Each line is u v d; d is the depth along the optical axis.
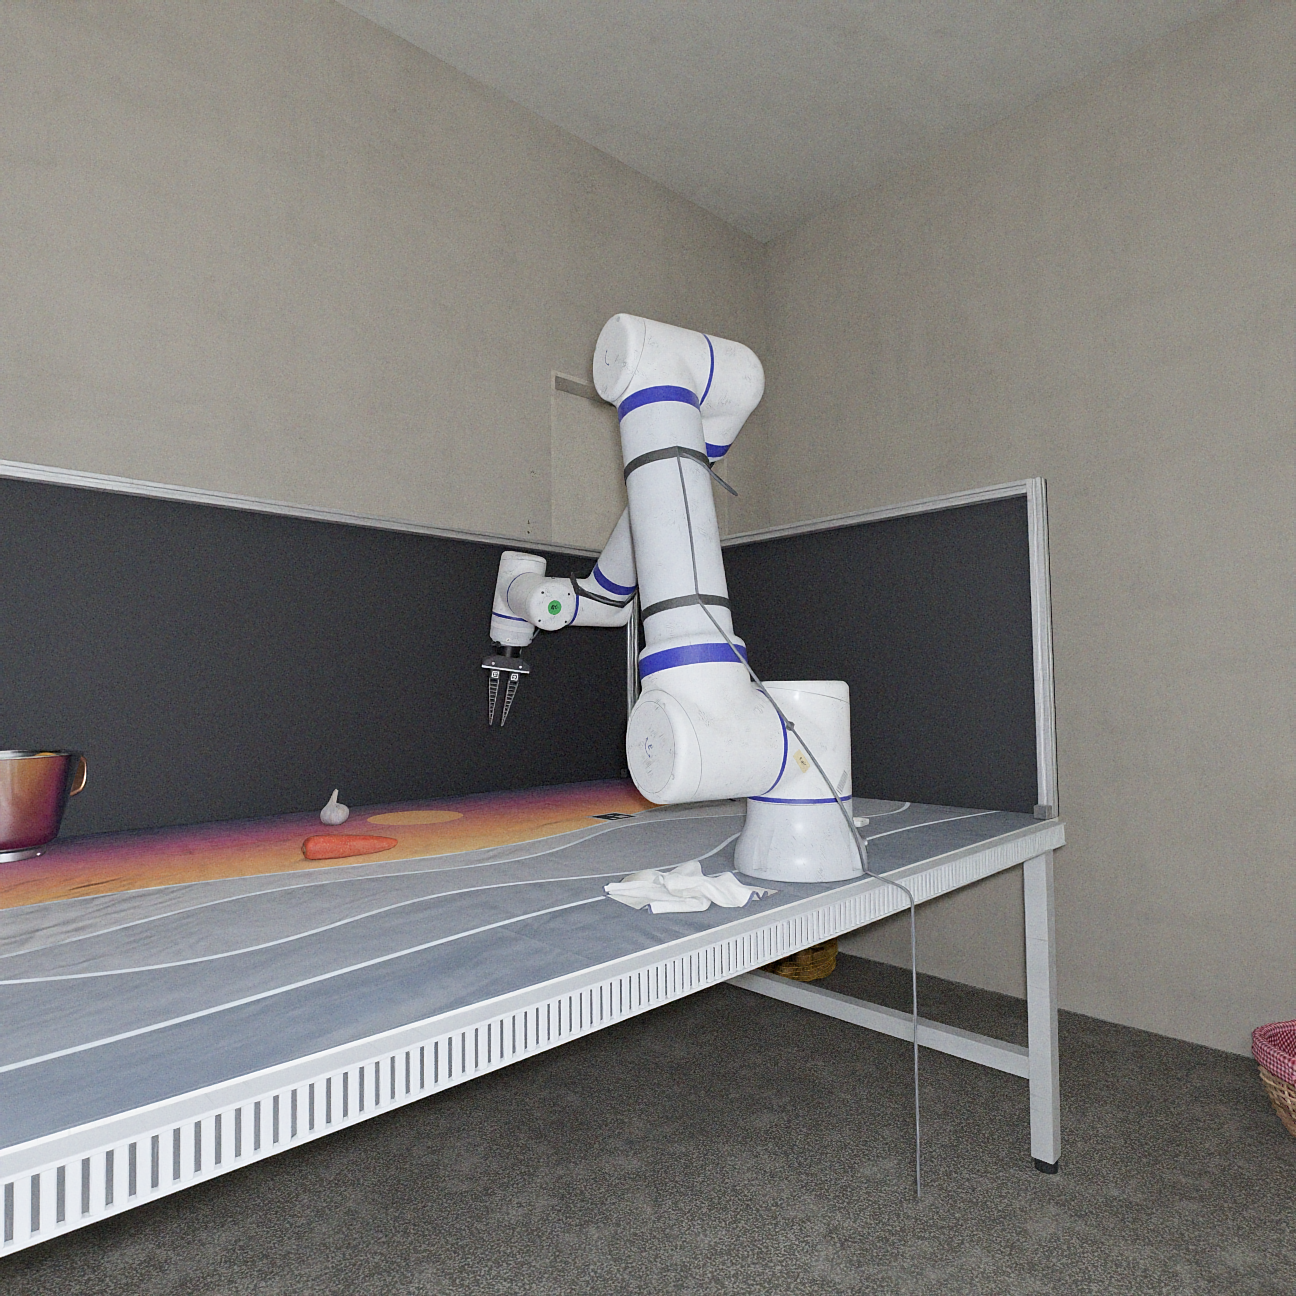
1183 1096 1.923
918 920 2.827
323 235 2.139
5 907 1.029
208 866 1.278
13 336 1.675
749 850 1.183
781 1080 2.048
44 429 1.706
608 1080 2.059
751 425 3.321
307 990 0.736
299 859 1.330
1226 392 2.199
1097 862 2.407
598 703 2.525
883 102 2.605
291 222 2.083
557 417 2.757
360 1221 1.504
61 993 0.728
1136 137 2.378
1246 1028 2.121
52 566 1.562
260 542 1.839
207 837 1.543
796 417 3.284
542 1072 2.106
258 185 2.030
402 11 2.229
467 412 2.415
